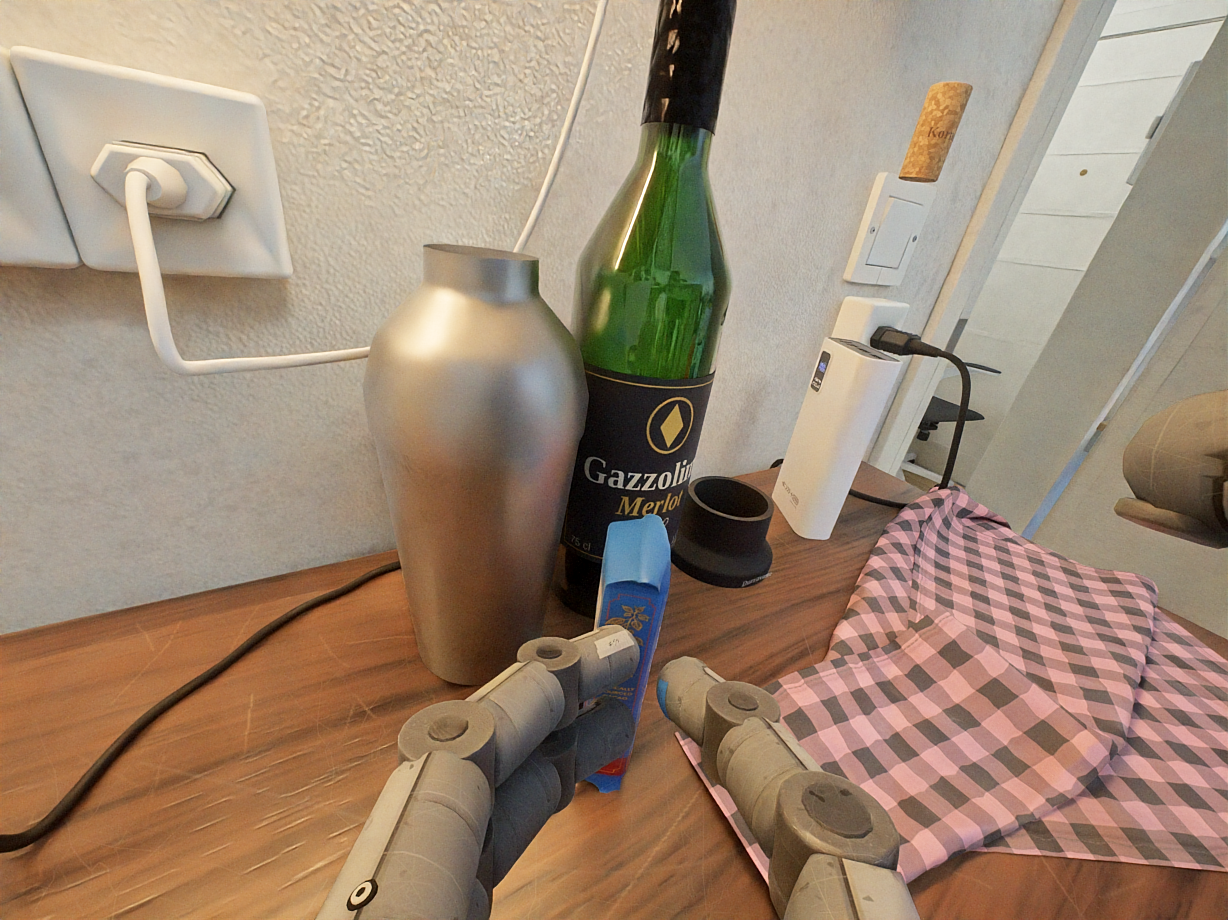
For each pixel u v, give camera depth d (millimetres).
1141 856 197
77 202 166
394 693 221
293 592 267
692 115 180
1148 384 1043
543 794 109
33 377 202
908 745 227
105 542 242
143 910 147
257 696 211
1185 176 975
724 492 359
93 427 220
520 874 167
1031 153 486
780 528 393
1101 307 1104
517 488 173
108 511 237
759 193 352
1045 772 221
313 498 286
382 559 300
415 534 183
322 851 165
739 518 306
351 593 272
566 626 270
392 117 224
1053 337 1182
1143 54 1933
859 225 424
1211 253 997
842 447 346
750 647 274
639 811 190
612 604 149
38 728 189
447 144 240
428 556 186
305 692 216
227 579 282
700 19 168
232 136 178
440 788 75
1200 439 51
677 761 209
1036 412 1231
